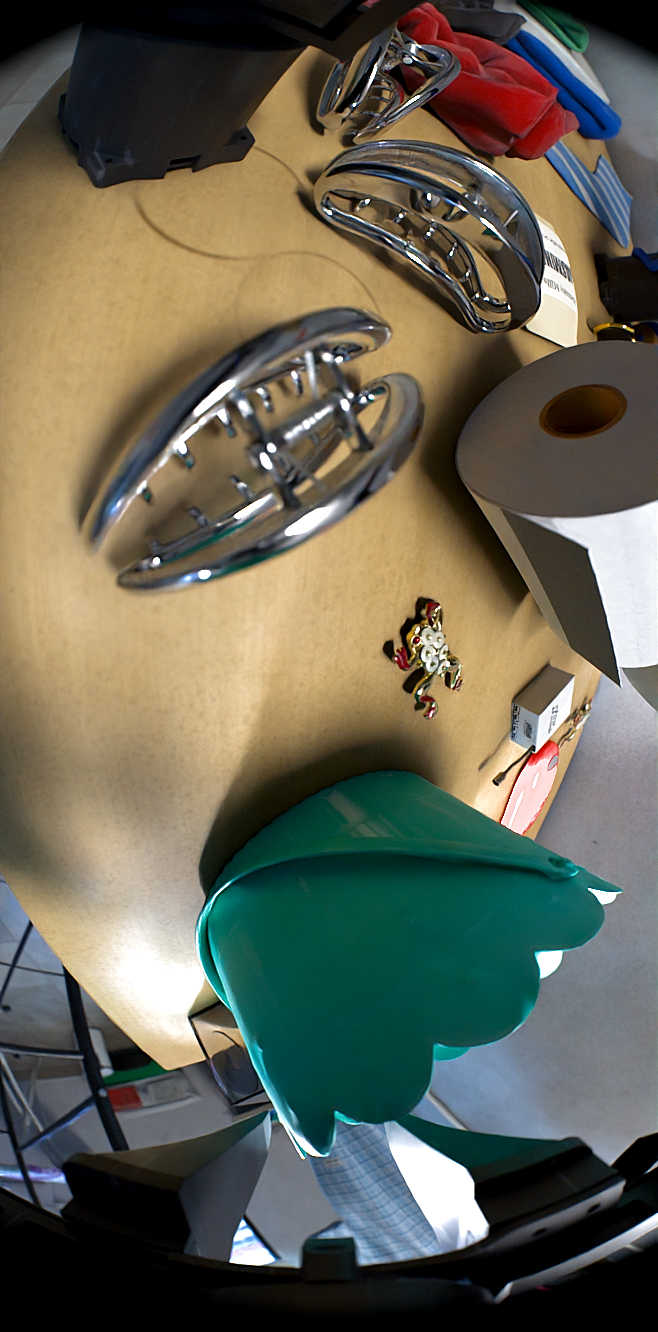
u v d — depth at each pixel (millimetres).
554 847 431
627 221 178
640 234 189
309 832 150
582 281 166
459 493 161
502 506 116
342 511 74
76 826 112
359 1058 71
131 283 69
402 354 122
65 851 111
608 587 115
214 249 75
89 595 96
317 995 93
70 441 79
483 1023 69
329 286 98
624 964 314
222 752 137
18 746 94
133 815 124
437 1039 69
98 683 105
